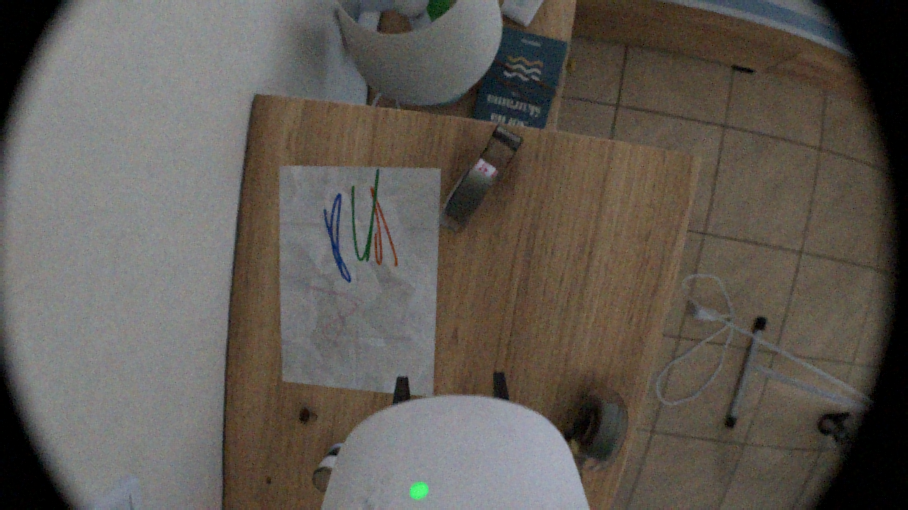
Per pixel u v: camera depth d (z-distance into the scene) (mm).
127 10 237
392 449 102
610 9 915
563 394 392
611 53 1130
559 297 382
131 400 305
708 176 1130
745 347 1166
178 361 360
